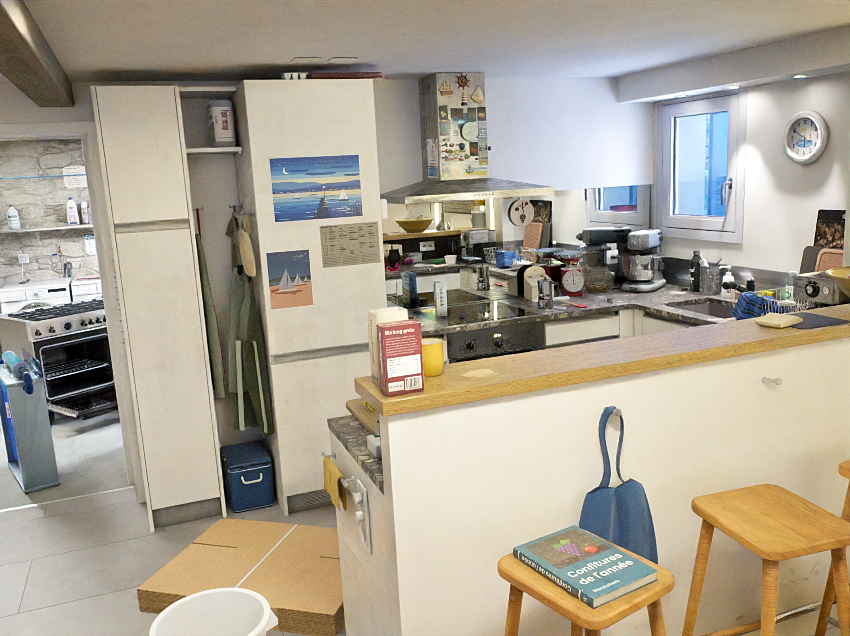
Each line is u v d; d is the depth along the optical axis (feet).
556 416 6.899
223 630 8.219
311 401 12.554
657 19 9.499
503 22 9.152
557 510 7.079
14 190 24.388
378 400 6.252
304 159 11.848
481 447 6.666
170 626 7.842
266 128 11.563
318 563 10.555
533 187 13.799
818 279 10.579
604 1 8.260
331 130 11.928
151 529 12.493
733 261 14.668
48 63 8.540
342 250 12.315
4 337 19.100
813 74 12.164
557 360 7.173
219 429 14.056
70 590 10.840
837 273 9.098
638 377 7.164
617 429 7.176
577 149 15.812
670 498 7.560
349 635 8.902
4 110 11.964
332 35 9.401
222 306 13.702
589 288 15.839
